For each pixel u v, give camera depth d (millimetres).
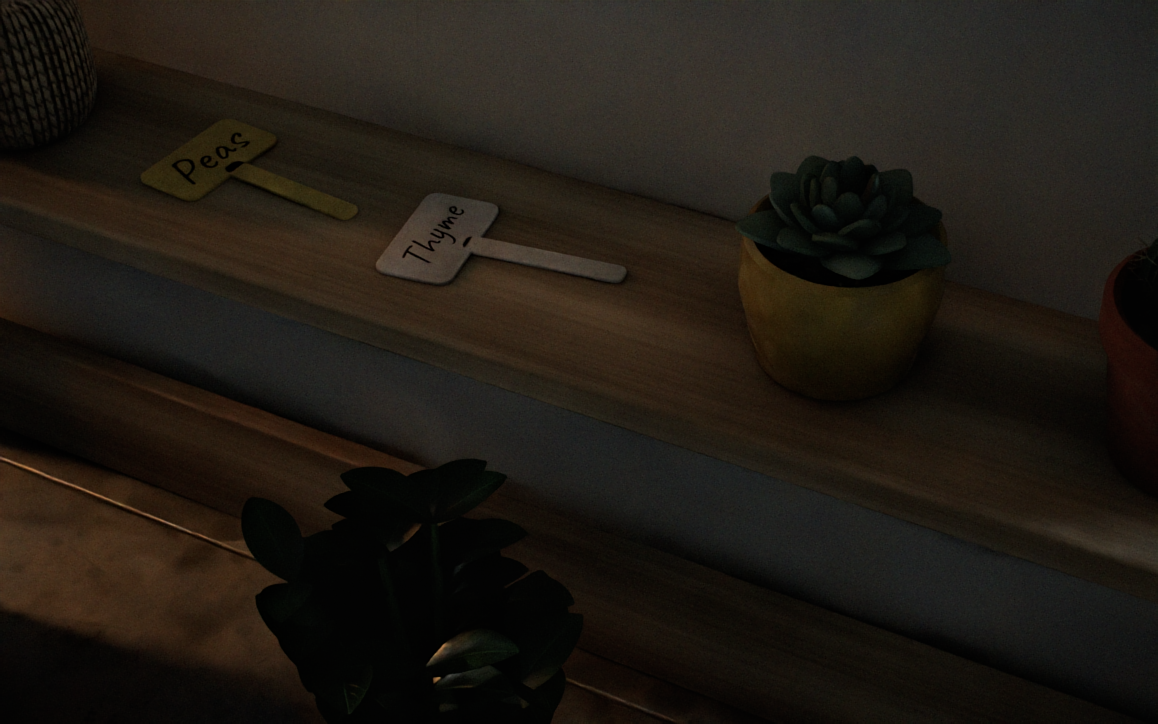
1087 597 830
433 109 836
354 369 989
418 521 702
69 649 998
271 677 979
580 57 774
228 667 985
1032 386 679
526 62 790
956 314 714
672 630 938
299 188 790
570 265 742
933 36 685
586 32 764
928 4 677
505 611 727
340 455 987
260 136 824
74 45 807
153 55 906
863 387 665
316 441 996
